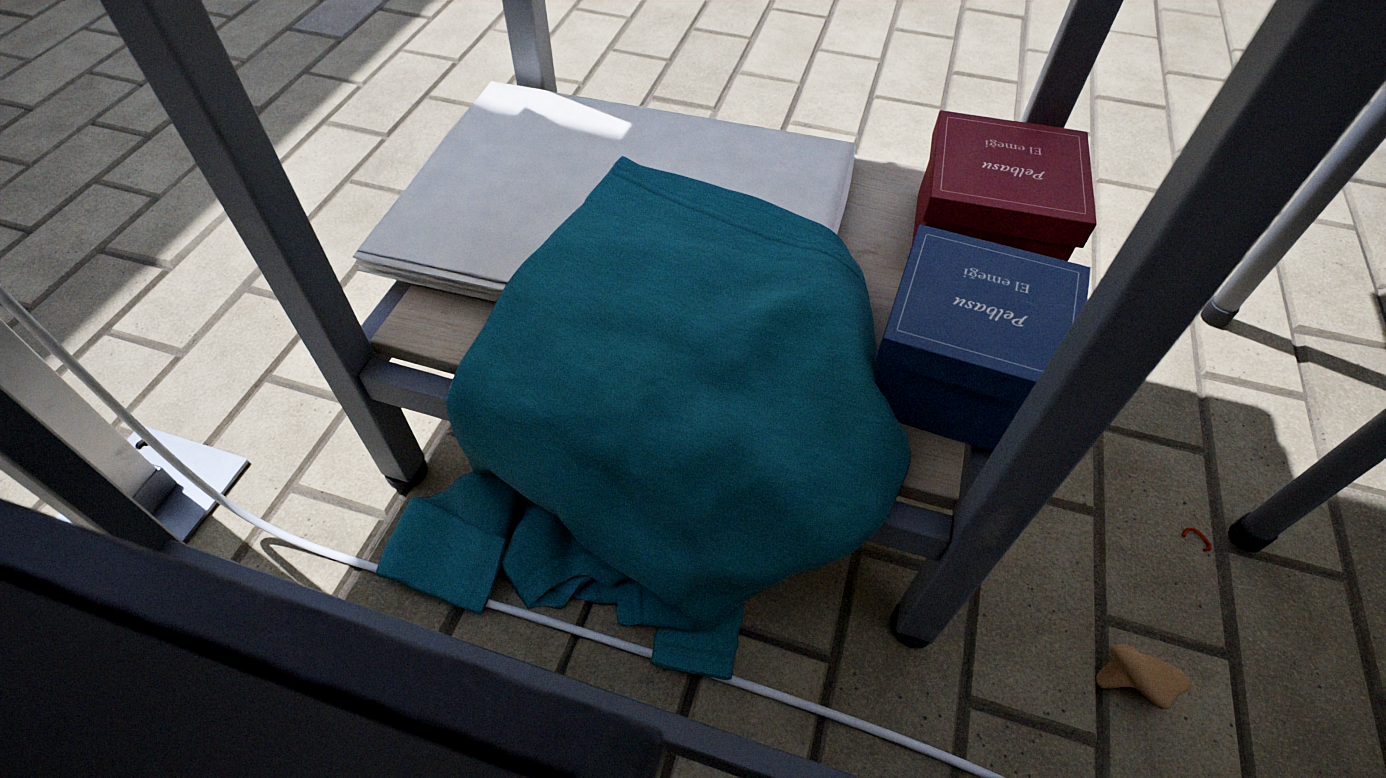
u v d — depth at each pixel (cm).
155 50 35.3
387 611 60.8
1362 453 52.7
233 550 64.1
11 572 25.4
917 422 49.8
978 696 56.9
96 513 43.1
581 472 52.5
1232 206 25.1
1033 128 57.7
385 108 103.6
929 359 44.7
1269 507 60.6
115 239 87.5
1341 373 75.9
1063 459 37.2
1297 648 59.2
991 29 117.1
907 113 103.3
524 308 54.0
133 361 76.5
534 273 55.5
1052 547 64.4
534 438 52.1
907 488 47.9
